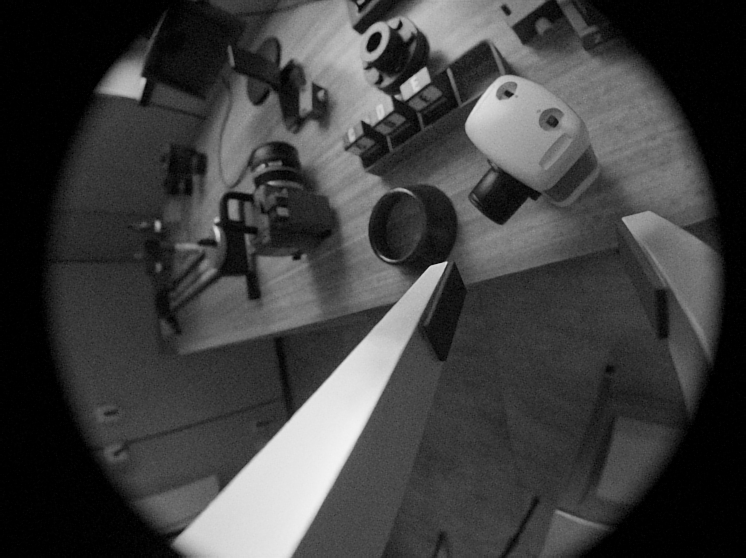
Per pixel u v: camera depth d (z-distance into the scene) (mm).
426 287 85
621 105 176
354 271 358
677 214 159
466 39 250
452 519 1283
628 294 851
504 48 228
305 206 342
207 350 1861
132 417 1462
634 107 171
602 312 902
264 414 2020
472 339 1215
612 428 706
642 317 825
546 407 1021
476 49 222
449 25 261
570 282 967
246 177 560
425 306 75
